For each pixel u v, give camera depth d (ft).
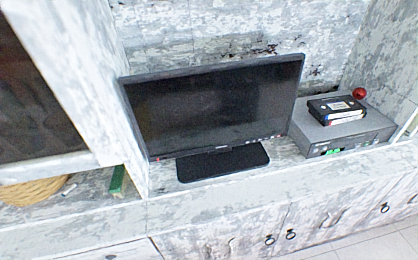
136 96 1.773
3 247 1.921
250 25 2.430
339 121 2.501
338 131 2.424
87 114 1.369
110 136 1.552
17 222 2.049
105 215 2.132
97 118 1.404
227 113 2.106
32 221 2.052
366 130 2.413
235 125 2.234
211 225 2.228
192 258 2.735
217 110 2.055
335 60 3.004
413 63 2.195
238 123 2.225
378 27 2.506
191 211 2.128
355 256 3.799
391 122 2.498
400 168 2.392
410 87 2.268
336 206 2.684
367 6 2.585
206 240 2.455
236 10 2.293
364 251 3.852
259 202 2.167
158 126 2.023
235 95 1.988
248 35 2.501
